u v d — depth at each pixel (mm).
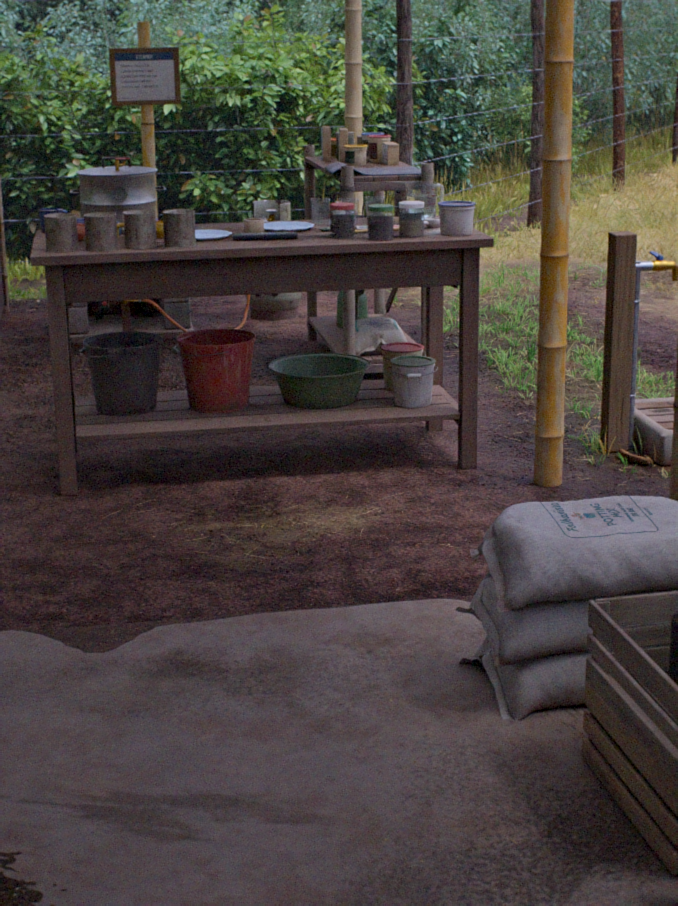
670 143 16651
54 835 2769
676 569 3160
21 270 8792
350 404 5053
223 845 2731
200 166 9432
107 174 6908
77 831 2782
